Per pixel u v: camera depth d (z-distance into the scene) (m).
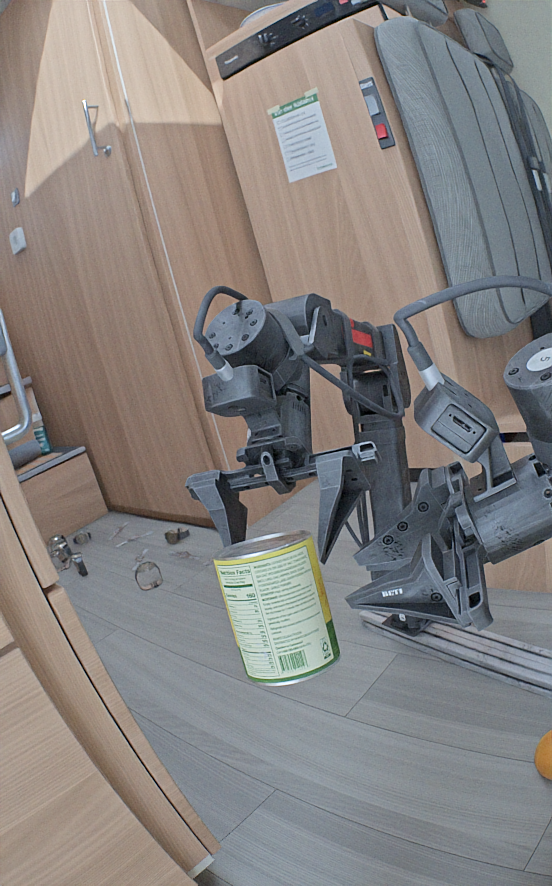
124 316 1.383
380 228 1.202
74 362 1.635
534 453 0.320
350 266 1.292
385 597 0.349
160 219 1.241
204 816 0.562
